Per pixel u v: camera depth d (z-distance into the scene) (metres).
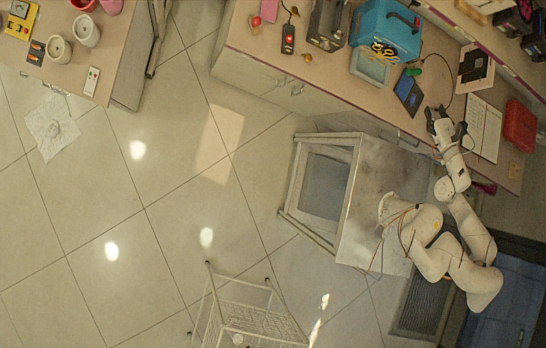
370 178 1.278
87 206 2.147
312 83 1.269
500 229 1.809
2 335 2.114
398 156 1.280
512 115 1.204
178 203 2.147
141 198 2.148
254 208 2.146
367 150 1.281
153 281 2.131
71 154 2.157
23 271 2.131
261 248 2.137
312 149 2.008
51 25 1.276
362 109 1.272
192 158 2.156
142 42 1.672
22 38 1.262
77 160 2.156
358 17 1.210
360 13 1.198
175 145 2.159
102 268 2.133
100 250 2.137
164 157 2.157
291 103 1.863
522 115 1.181
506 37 0.751
